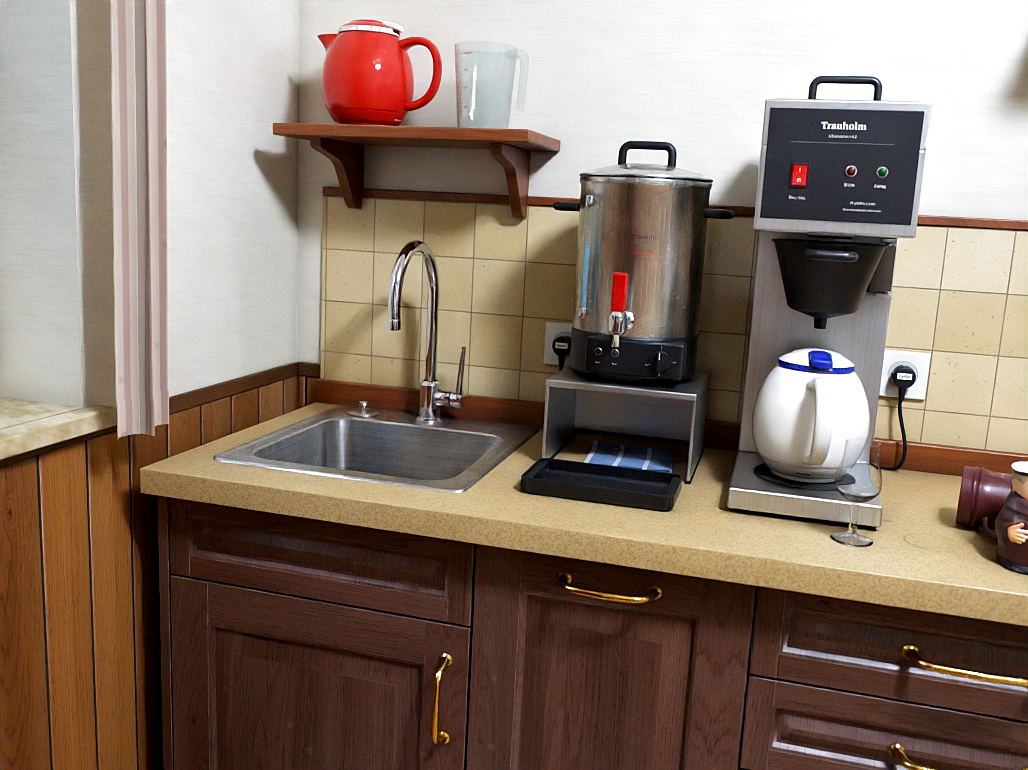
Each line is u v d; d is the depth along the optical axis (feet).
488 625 4.567
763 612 4.179
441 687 4.694
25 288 4.656
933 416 5.554
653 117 5.755
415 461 6.073
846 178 4.230
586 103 5.854
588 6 5.758
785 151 4.283
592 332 5.148
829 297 4.481
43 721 4.593
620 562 4.190
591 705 4.486
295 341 6.667
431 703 4.724
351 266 6.442
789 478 4.695
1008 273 5.322
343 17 6.205
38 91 4.455
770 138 4.292
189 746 5.197
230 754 5.139
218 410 5.794
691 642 4.317
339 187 6.367
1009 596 3.756
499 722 4.634
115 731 5.131
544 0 5.826
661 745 4.427
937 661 4.013
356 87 5.559
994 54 5.192
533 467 4.955
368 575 4.738
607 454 5.508
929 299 5.459
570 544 4.242
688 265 5.045
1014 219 5.294
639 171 4.910
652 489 4.880
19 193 4.577
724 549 4.084
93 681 4.928
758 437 4.724
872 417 5.058
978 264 5.358
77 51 4.408
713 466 5.445
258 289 6.133
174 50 5.083
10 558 4.292
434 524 4.416
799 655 4.169
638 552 4.159
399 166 6.260
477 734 4.679
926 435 5.581
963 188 5.341
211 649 5.060
